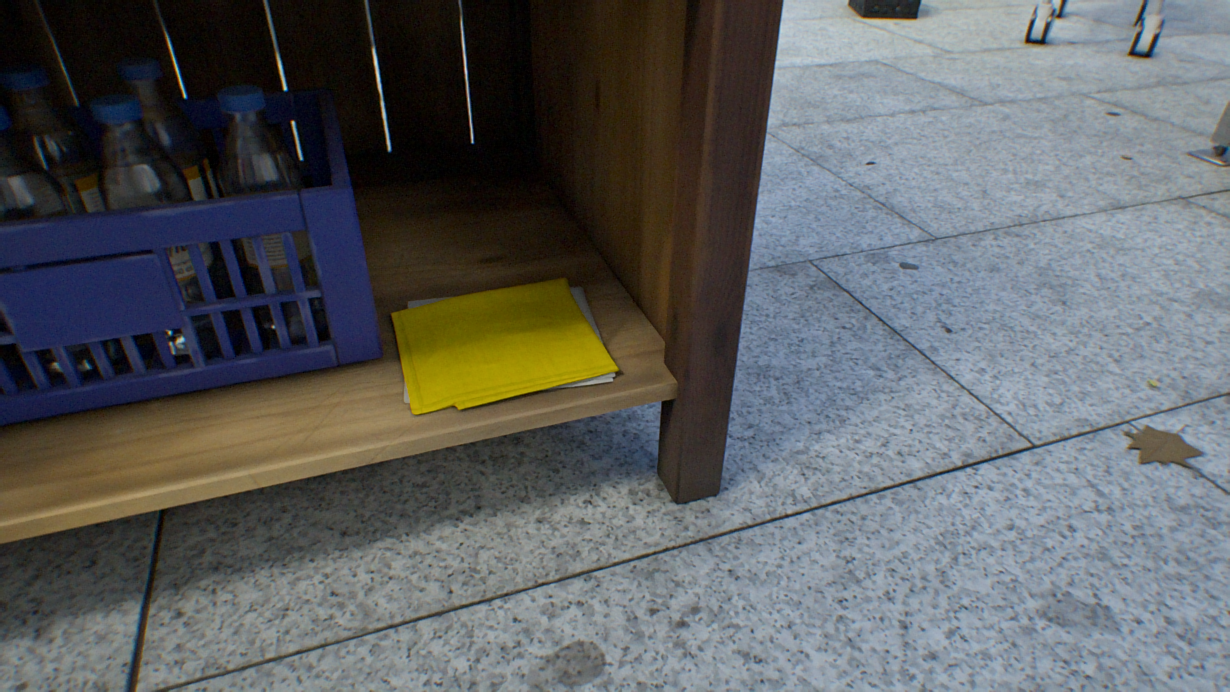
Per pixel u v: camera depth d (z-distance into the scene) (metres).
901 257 1.190
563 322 0.735
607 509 0.737
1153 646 0.621
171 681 0.582
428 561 0.681
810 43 2.404
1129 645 0.622
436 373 0.666
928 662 0.606
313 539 0.700
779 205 1.349
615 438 0.823
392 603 0.644
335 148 0.660
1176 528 0.728
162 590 0.651
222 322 0.616
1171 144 1.656
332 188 0.586
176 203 0.559
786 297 1.080
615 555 0.690
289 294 0.618
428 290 0.799
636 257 0.763
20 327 0.559
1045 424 0.855
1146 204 1.379
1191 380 0.930
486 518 0.725
